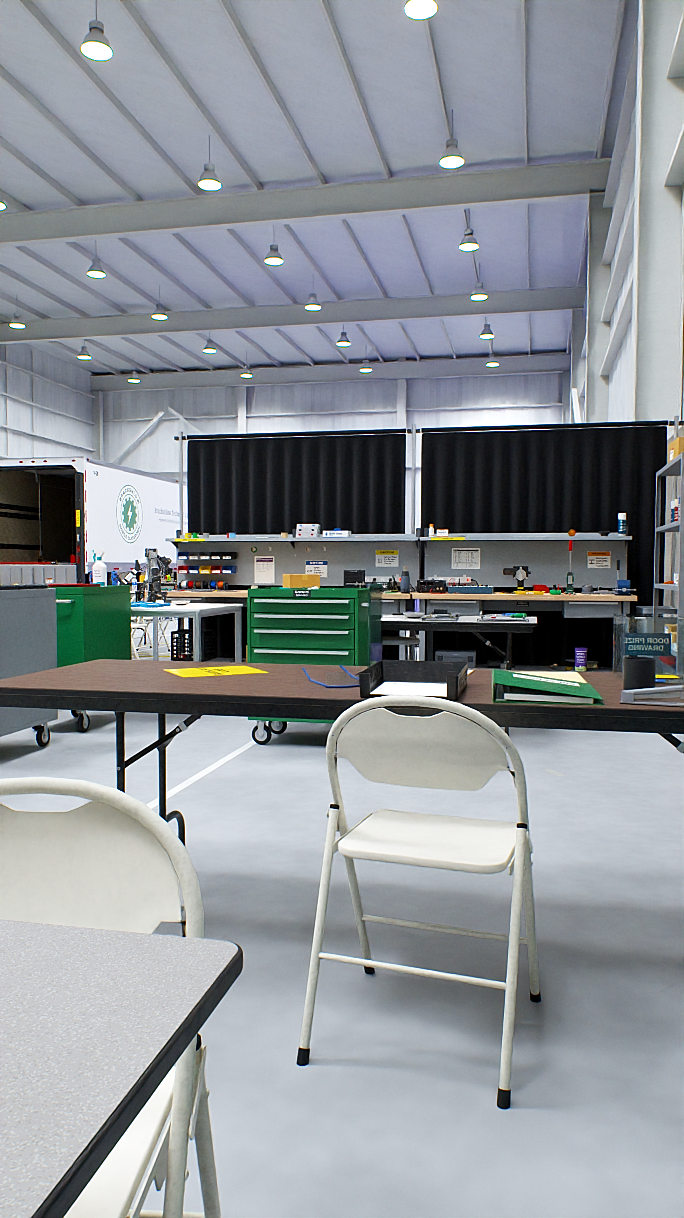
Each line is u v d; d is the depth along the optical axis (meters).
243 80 16.038
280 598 5.208
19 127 17.772
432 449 8.271
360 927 2.246
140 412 40.016
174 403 39.692
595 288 18.929
